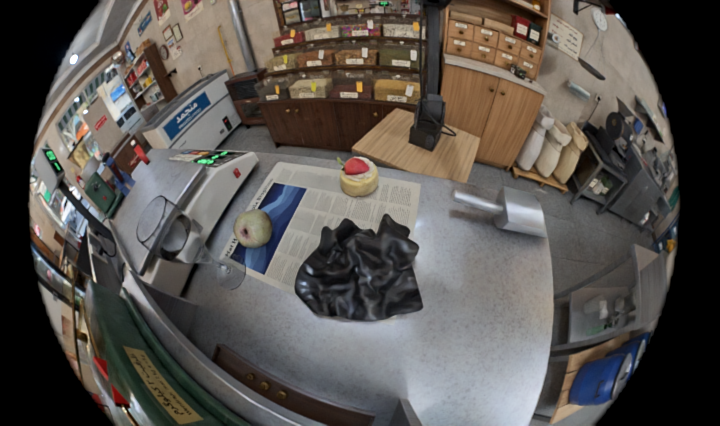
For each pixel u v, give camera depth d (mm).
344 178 383
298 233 365
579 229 1070
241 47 1514
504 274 276
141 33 1068
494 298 257
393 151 685
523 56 829
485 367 194
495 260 294
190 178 306
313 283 295
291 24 1342
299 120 1601
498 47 885
